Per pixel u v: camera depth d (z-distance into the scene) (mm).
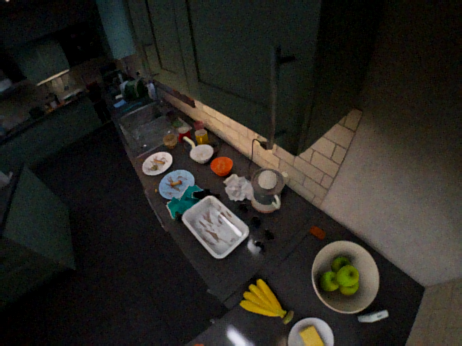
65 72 2514
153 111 1860
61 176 2383
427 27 225
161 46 540
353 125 497
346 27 210
